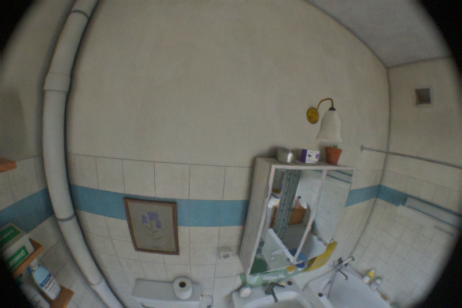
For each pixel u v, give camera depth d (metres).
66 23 0.221
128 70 0.454
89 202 0.492
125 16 0.388
